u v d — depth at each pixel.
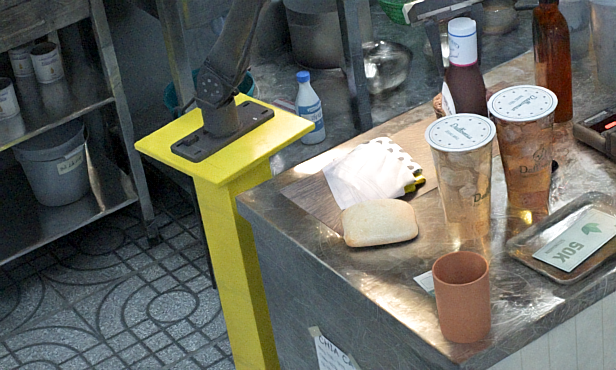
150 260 3.633
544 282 1.822
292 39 4.036
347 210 1.986
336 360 2.063
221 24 3.612
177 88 3.321
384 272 1.895
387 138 2.149
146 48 3.969
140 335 3.368
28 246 3.465
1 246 3.484
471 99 1.979
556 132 2.131
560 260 1.849
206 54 4.096
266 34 4.192
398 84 3.814
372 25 4.218
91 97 3.444
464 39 1.956
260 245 2.136
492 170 2.068
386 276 1.887
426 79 3.882
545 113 1.874
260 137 2.336
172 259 3.622
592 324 1.856
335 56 3.978
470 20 1.969
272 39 4.212
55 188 3.567
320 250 1.961
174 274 3.564
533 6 3.971
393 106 3.781
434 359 1.760
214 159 2.298
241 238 2.408
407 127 2.211
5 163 3.852
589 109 2.174
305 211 2.051
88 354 3.335
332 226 2.005
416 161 2.119
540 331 1.776
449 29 1.963
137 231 3.760
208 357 3.257
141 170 3.563
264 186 2.127
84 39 3.763
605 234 1.882
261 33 4.180
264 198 2.098
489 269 1.865
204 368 3.225
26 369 3.320
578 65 2.298
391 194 2.033
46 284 3.612
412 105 3.771
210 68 2.262
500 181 2.040
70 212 3.571
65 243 3.763
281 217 2.047
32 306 3.537
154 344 3.330
